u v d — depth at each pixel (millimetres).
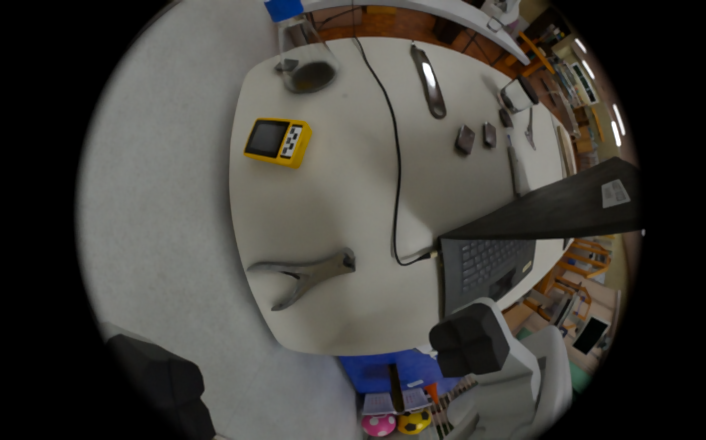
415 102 178
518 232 58
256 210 198
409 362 552
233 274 202
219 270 170
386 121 183
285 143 161
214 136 167
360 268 204
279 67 159
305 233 200
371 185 193
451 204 193
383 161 189
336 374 491
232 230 225
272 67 168
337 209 196
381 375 571
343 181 192
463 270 187
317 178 192
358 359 546
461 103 174
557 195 55
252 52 181
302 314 216
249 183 193
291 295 212
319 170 191
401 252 201
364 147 187
